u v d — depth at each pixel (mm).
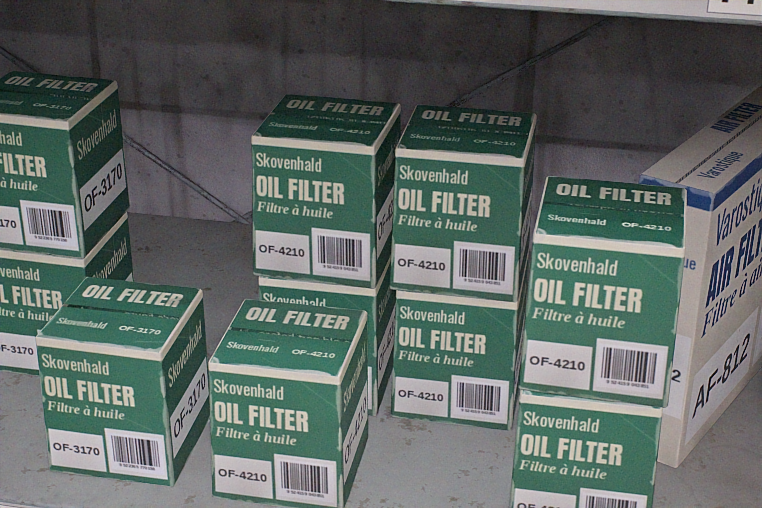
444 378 895
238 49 1148
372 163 829
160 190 1228
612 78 1094
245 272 1113
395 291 957
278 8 1123
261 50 1144
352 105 890
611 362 739
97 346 804
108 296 858
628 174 1129
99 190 918
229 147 1193
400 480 853
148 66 1172
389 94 1139
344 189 841
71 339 808
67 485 844
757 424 916
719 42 1062
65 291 922
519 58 1101
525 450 776
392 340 962
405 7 1101
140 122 1200
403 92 1136
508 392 890
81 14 1162
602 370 742
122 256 978
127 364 805
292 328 824
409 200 837
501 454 880
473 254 845
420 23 1104
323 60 1137
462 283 856
